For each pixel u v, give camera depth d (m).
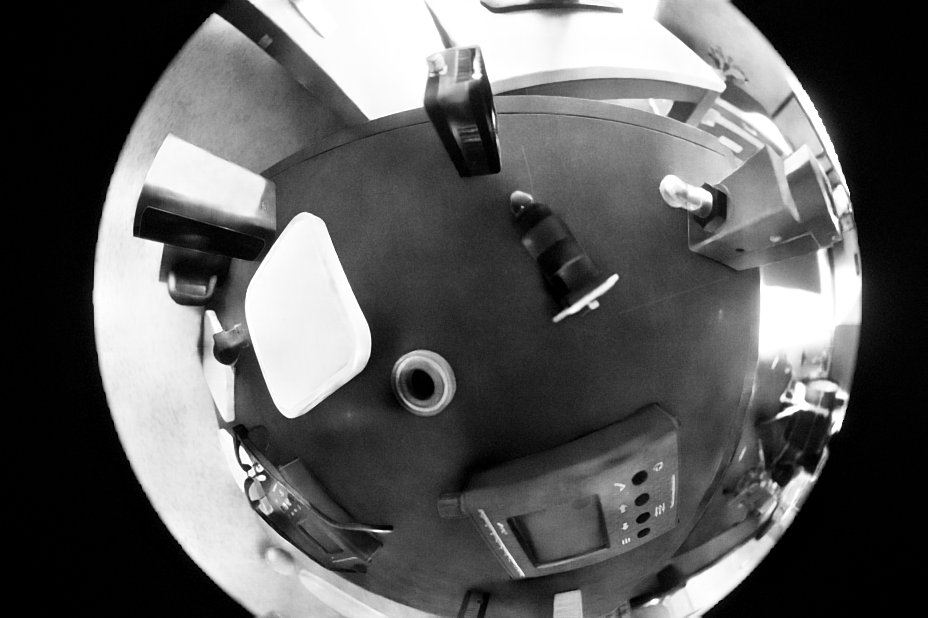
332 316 0.110
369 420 0.116
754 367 0.074
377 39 0.263
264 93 0.201
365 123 0.132
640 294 0.093
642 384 0.090
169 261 0.080
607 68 0.122
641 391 0.090
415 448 0.110
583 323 0.098
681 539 0.067
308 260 0.116
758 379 0.653
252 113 0.199
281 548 0.154
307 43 0.136
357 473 0.117
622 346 0.094
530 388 0.101
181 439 0.096
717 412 0.077
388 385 0.115
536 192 0.106
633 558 0.073
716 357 0.081
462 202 0.112
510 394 0.103
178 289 0.143
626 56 0.116
